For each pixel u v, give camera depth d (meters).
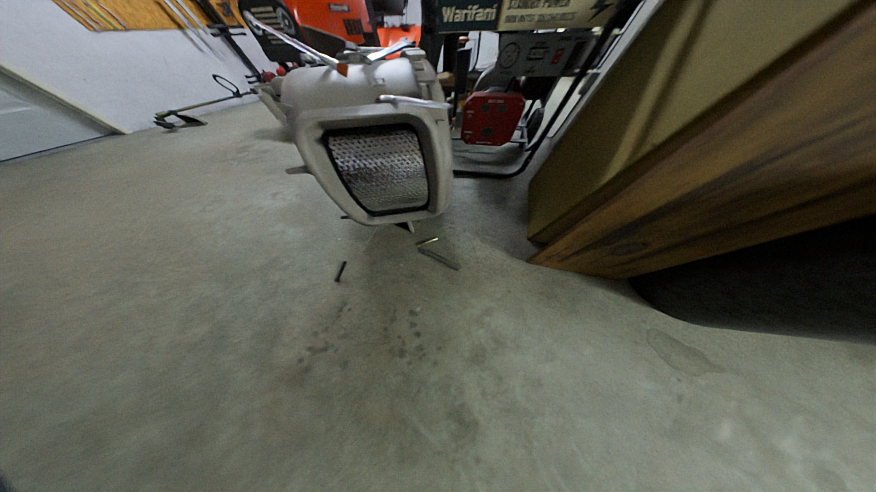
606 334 0.441
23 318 0.502
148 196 0.876
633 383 0.380
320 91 0.287
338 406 0.368
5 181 1.007
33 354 0.443
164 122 1.406
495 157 1.048
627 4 0.370
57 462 0.328
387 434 0.341
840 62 0.141
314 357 0.425
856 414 0.343
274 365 0.416
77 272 0.598
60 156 1.209
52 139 1.269
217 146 1.253
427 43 1.143
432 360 0.415
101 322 0.490
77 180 0.994
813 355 0.403
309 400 0.375
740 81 0.188
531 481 0.302
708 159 0.217
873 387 0.367
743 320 0.348
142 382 0.402
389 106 0.273
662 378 0.384
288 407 0.369
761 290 0.305
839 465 0.305
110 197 0.879
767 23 0.182
